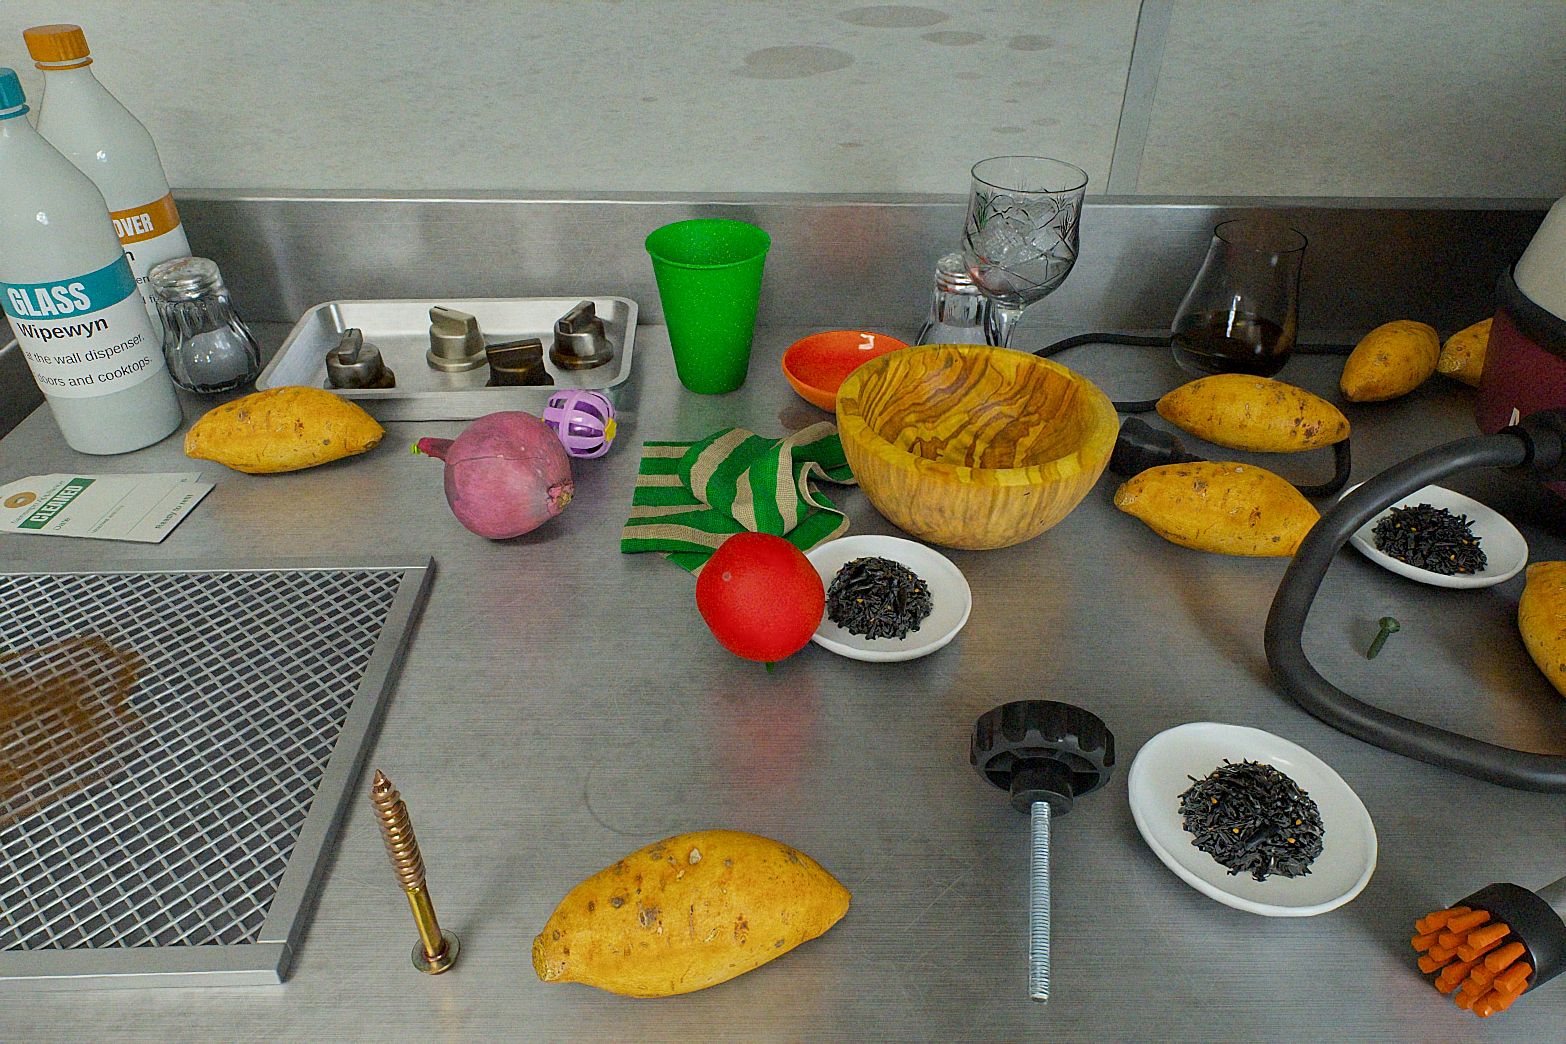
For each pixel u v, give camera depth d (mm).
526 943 407
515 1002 388
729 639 495
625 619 559
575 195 798
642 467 674
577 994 390
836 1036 378
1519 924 377
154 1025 380
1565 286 556
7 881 420
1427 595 580
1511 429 541
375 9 737
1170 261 818
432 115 779
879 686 520
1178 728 475
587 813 457
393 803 341
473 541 613
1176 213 796
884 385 645
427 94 771
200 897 415
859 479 594
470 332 766
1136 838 448
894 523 602
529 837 447
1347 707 489
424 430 713
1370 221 799
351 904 420
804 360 765
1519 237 807
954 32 746
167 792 457
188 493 648
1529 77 763
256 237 807
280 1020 381
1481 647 546
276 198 790
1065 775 431
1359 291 833
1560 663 500
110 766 468
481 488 570
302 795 456
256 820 445
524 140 790
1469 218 798
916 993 392
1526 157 797
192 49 753
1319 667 533
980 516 554
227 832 438
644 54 754
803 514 624
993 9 737
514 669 528
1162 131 786
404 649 537
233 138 789
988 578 589
